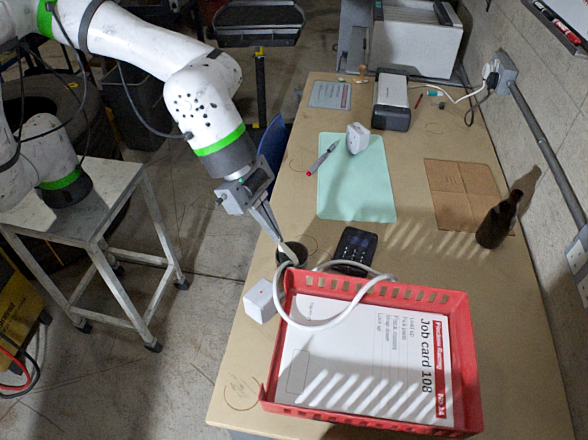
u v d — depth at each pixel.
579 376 0.644
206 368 1.437
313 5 4.559
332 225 0.970
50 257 1.646
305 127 1.281
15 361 1.255
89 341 1.496
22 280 1.346
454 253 0.908
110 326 1.549
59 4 0.623
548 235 0.841
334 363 0.646
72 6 0.628
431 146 1.216
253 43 1.812
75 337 1.506
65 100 1.681
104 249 1.573
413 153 1.187
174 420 1.295
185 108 0.597
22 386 1.329
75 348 1.471
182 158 2.352
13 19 0.585
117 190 1.092
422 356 0.654
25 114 2.037
